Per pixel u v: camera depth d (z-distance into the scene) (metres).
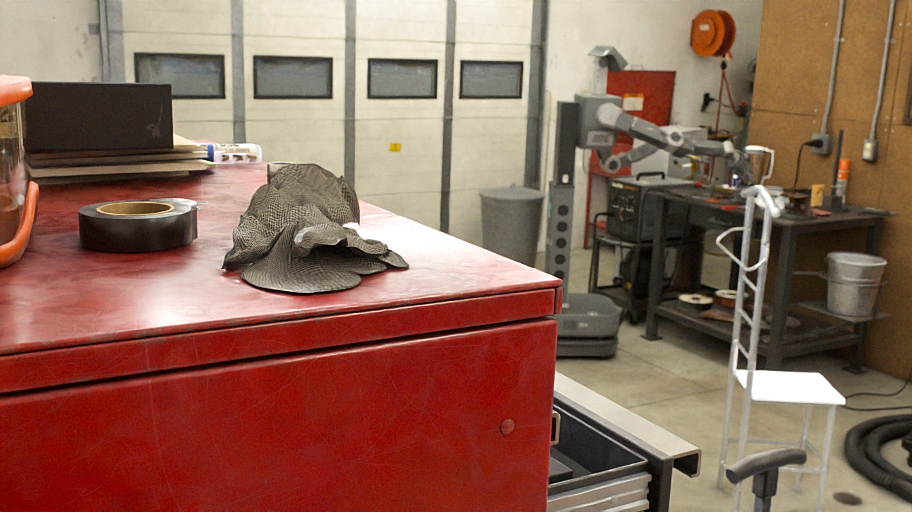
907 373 4.808
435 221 6.903
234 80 5.940
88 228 0.503
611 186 5.649
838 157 4.735
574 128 4.809
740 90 8.220
